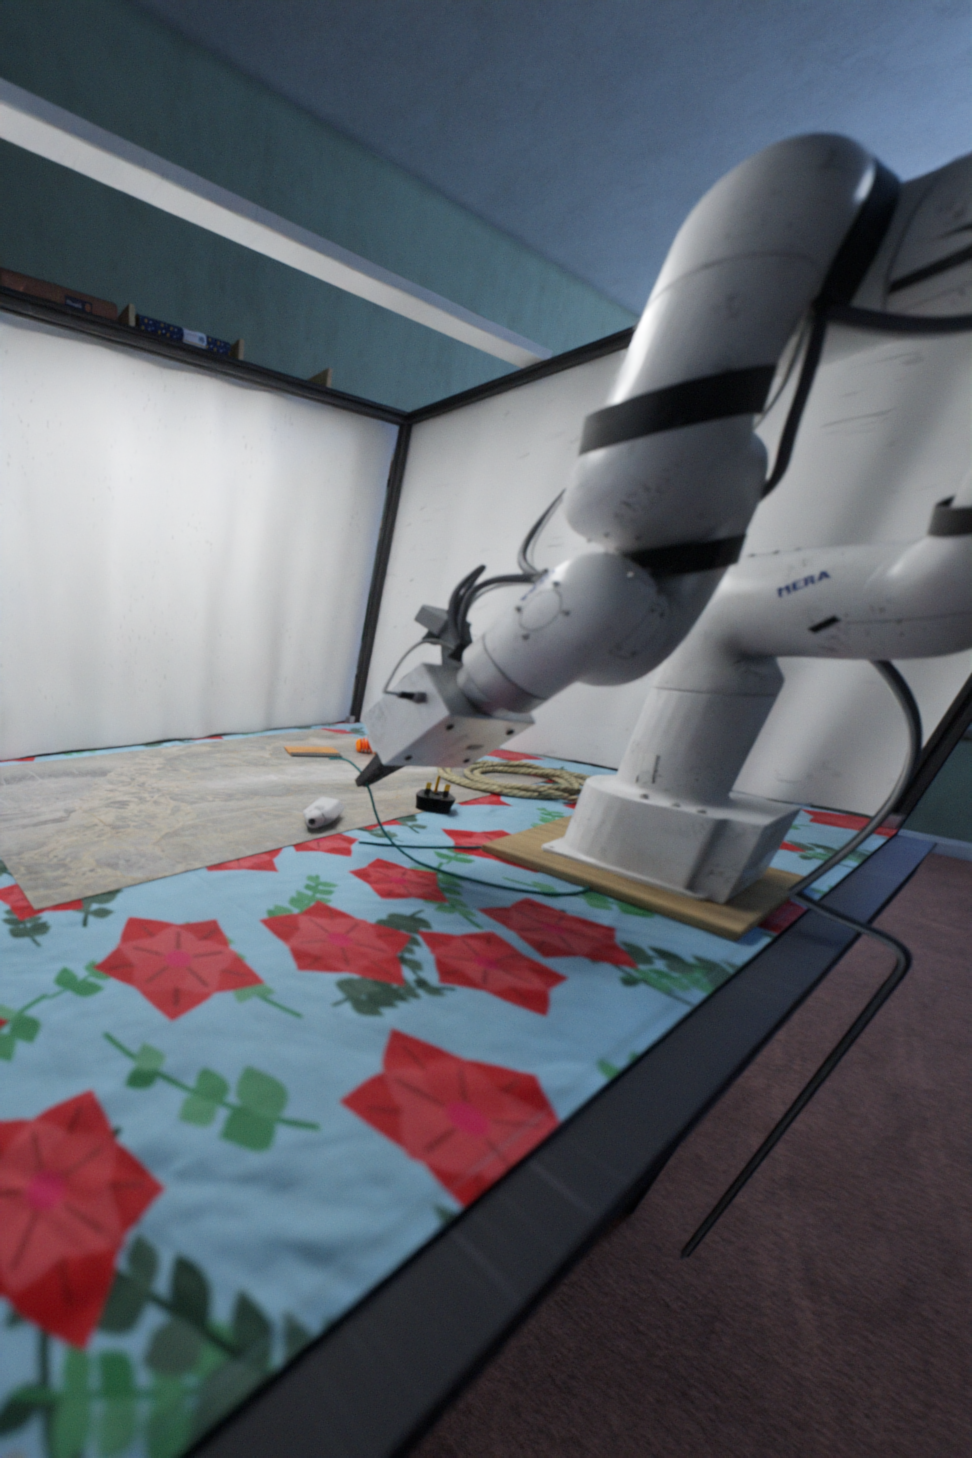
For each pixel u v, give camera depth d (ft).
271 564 3.502
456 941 1.307
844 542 2.149
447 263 5.889
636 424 1.034
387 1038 0.996
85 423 2.664
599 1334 2.621
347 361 5.743
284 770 2.862
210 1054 0.955
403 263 5.639
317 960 1.229
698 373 0.985
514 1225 0.693
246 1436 0.510
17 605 2.840
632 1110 0.860
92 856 1.770
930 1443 2.275
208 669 3.582
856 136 4.879
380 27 4.021
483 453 3.221
